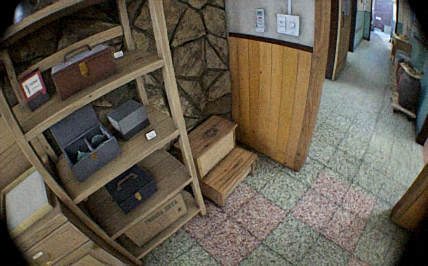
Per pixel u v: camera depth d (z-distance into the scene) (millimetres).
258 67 1400
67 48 684
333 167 1604
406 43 2717
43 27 577
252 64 1423
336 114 2205
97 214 942
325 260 991
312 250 1075
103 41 802
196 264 1110
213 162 1465
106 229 870
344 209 1262
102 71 625
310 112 1270
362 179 1435
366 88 2678
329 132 1970
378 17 7929
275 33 1167
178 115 884
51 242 490
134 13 893
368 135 1847
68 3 387
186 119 1477
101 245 711
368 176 1442
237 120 1866
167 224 1216
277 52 1224
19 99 574
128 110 886
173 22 1070
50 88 719
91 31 764
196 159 1272
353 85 2768
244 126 1839
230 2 1256
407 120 1939
